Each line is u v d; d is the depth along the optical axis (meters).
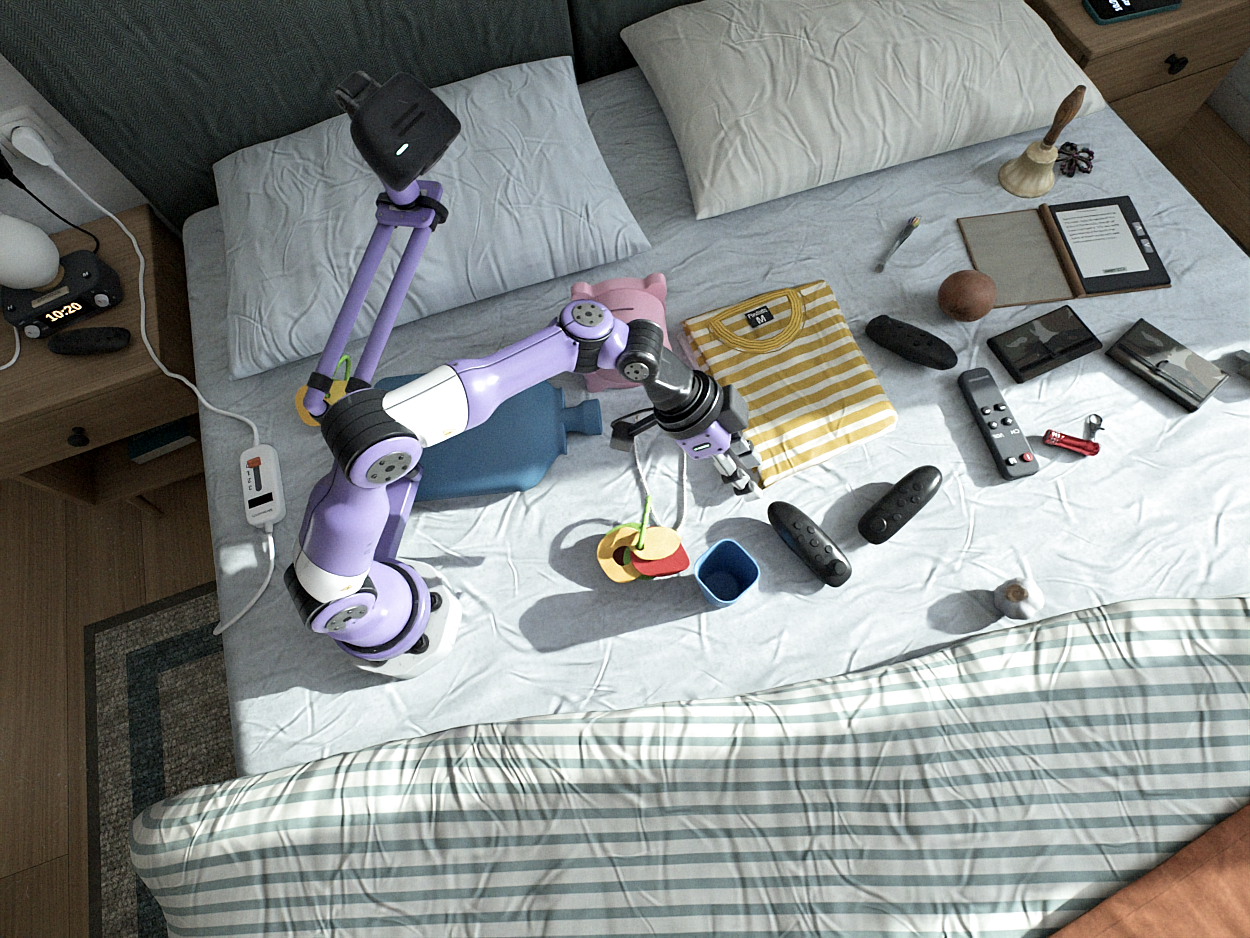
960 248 1.008
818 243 1.033
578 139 1.025
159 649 1.466
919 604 0.821
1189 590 0.800
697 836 0.689
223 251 1.142
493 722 0.744
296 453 0.980
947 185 1.053
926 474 0.838
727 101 1.013
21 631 1.518
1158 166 1.036
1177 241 0.980
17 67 0.951
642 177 1.113
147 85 1.021
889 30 1.001
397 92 0.565
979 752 0.681
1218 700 0.690
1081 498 0.853
